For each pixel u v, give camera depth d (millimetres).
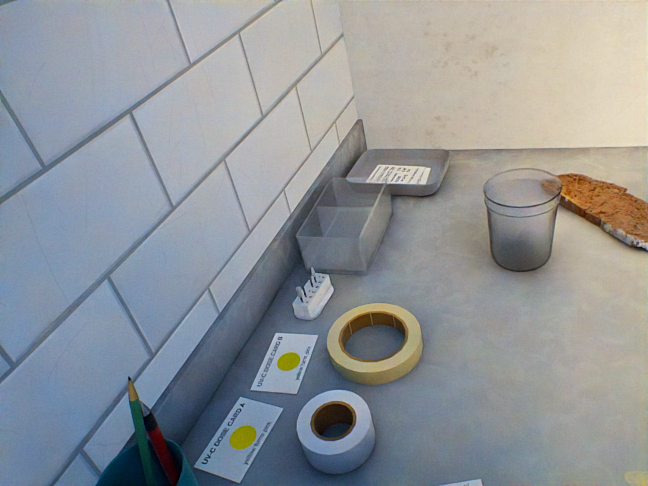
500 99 860
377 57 888
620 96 800
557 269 658
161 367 541
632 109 805
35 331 412
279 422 563
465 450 499
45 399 425
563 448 484
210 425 578
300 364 618
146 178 503
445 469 489
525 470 475
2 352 391
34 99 399
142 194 500
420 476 488
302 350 634
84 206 443
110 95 459
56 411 435
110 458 490
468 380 557
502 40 807
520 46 804
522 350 574
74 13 425
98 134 451
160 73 511
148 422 436
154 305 524
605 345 559
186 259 562
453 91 878
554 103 836
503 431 507
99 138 452
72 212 433
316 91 808
